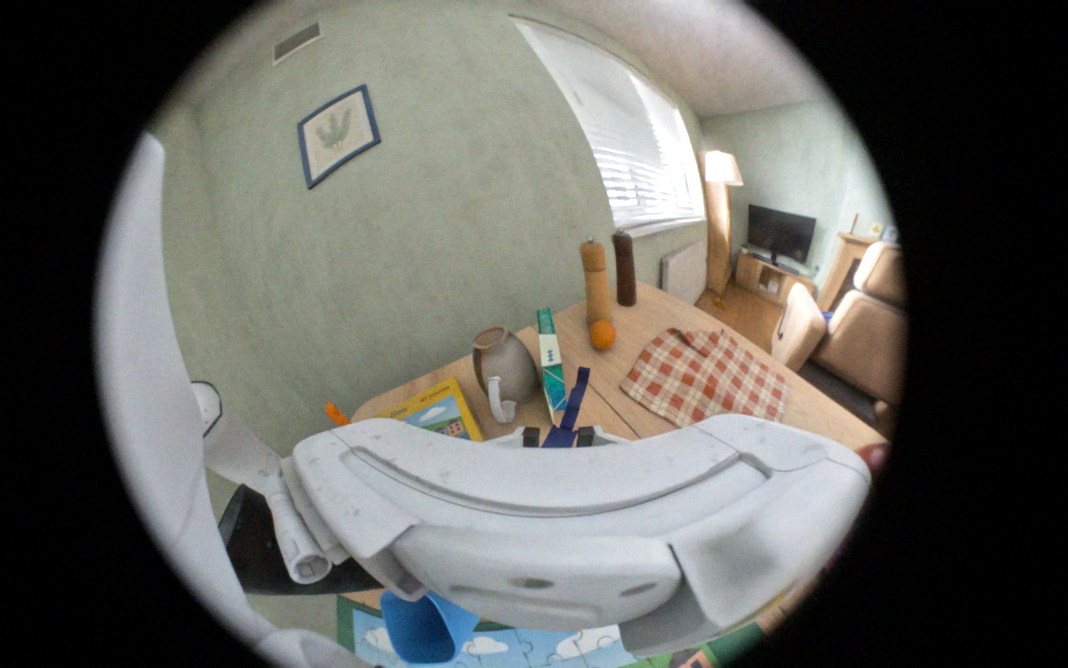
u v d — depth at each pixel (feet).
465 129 0.925
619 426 0.614
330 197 0.808
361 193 0.935
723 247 2.436
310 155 0.427
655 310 1.081
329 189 0.762
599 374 0.890
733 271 3.337
